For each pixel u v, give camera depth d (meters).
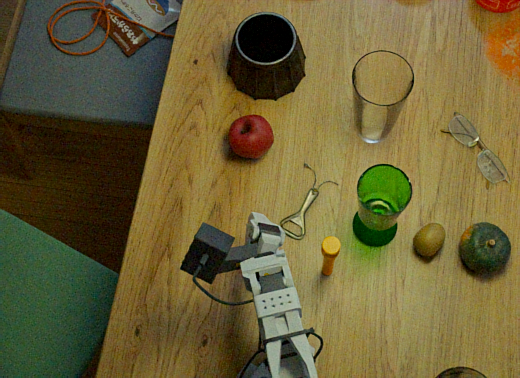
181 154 1.306
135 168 2.052
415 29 1.388
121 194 2.026
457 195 1.277
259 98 1.339
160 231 1.259
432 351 1.188
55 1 1.725
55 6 1.720
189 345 1.194
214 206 1.273
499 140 1.311
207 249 1.048
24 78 1.659
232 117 1.330
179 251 1.247
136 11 1.694
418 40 1.380
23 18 1.716
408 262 1.237
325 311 1.211
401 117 1.327
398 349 1.189
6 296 1.488
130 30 1.679
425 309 1.211
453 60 1.366
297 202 1.275
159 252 1.246
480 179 1.286
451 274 1.230
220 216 1.267
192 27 1.393
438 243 1.206
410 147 1.308
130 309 1.214
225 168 1.297
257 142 1.250
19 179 2.043
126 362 1.185
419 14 1.399
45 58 1.673
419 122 1.324
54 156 2.066
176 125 1.325
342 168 1.295
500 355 1.185
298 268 1.235
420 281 1.226
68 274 1.507
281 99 1.341
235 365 1.182
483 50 1.372
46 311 1.478
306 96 1.343
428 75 1.356
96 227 1.995
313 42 1.381
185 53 1.375
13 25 1.748
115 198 2.023
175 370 1.180
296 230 1.258
